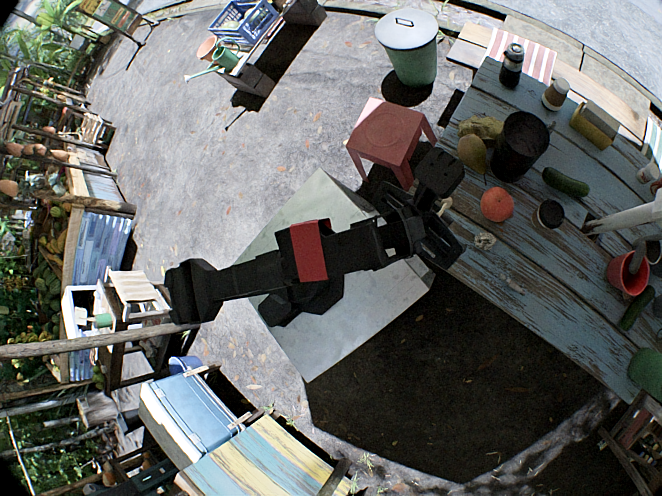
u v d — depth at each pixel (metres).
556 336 0.523
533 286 0.561
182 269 0.376
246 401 1.735
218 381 1.850
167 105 2.406
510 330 1.163
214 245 1.904
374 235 0.274
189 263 0.390
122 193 2.663
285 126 1.729
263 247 0.863
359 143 1.052
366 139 1.042
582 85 0.689
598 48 0.871
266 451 1.233
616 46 0.799
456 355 1.258
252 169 1.808
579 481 0.803
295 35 1.783
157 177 2.313
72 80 5.637
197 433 1.160
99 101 3.902
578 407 0.940
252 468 1.072
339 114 1.584
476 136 0.573
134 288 1.479
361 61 1.551
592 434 0.857
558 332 0.522
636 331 0.414
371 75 1.519
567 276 0.525
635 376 0.366
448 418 1.234
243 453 1.139
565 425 0.953
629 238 0.448
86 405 2.370
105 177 2.642
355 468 1.397
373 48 1.525
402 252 0.314
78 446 3.116
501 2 1.122
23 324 2.119
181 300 0.377
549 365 1.056
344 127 1.565
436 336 1.306
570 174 0.529
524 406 1.080
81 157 2.505
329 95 1.620
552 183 0.517
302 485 1.110
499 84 0.604
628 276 0.432
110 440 2.929
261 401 1.687
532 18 1.050
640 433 0.531
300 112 1.693
